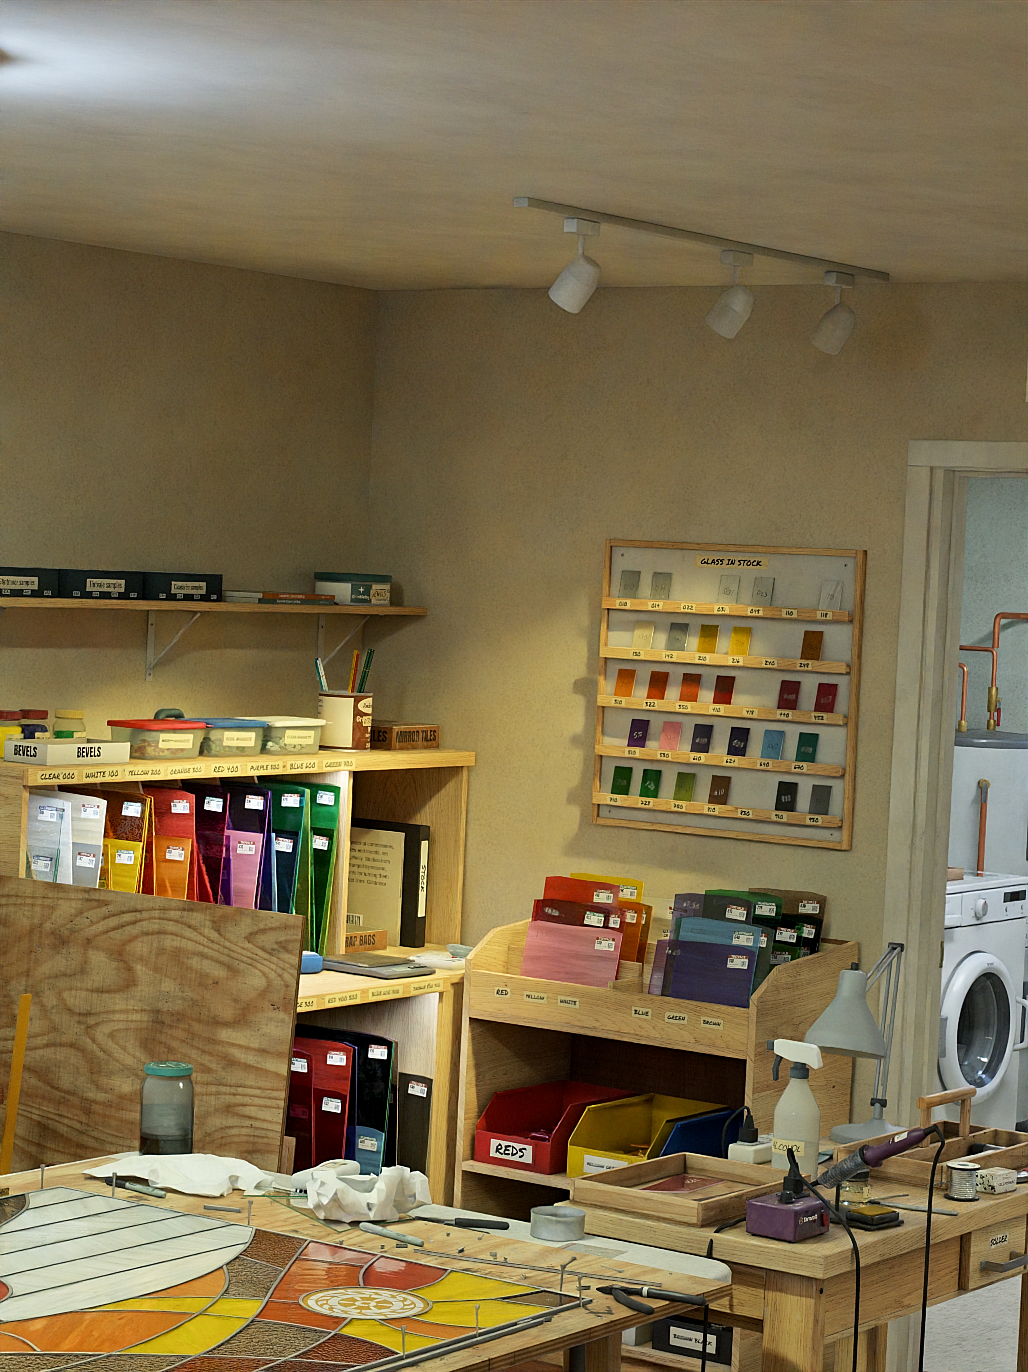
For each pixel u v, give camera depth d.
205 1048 6.010
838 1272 4.762
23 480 6.793
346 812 7.209
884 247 6.180
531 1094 7.244
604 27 3.788
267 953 5.942
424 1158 7.083
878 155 4.828
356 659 7.432
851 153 4.819
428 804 7.634
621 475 7.346
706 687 7.197
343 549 7.714
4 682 6.784
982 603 10.239
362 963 6.993
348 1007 7.208
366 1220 4.777
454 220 6.057
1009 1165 5.450
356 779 7.762
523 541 7.511
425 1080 7.080
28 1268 4.383
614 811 7.347
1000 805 9.715
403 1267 4.498
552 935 7.078
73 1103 6.194
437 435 7.659
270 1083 5.911
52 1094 6.228
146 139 5.052
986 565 10.230
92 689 7.012
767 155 4.889
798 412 7.067
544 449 7.474
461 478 7.617
